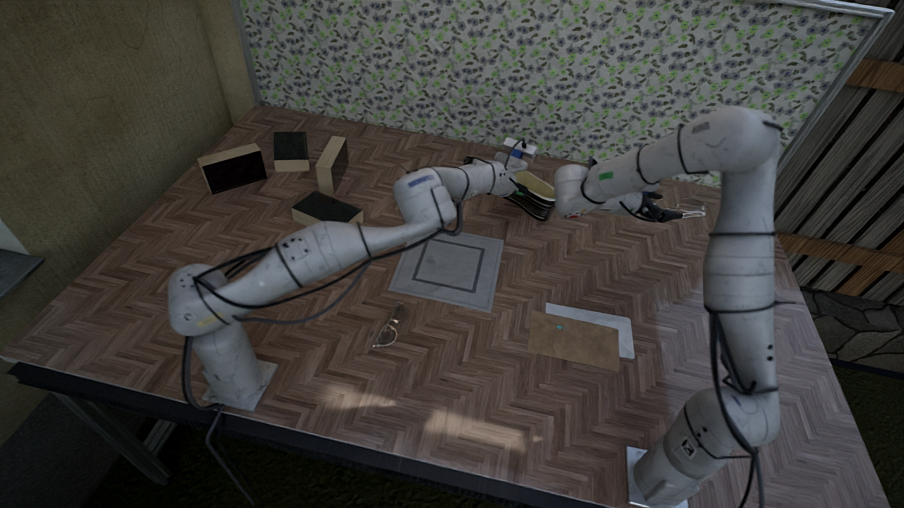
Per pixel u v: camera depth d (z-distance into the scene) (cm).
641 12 131.8
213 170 136.6
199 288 75.2
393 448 93.4
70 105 124.0
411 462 92.1
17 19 106.9
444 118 168.5
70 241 132.4
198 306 73.4
